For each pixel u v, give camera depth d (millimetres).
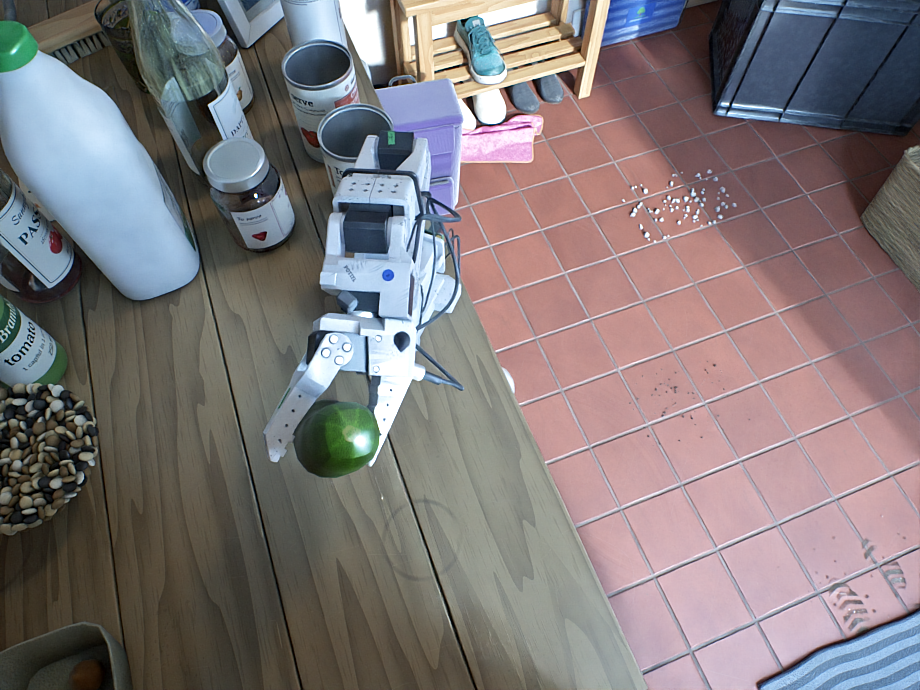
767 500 1418
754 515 1403
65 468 486
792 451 1470
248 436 587
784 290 1674
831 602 1318
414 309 520
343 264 416
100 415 597
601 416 1513
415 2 1525
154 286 637
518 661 500
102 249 572
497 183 1847
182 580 529
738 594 1327
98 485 566
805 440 1482
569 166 1877
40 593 524
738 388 1545
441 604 519
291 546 541
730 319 1634
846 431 1492
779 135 1932
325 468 346
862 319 1632
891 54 1696
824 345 1598
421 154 505
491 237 1758
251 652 503
